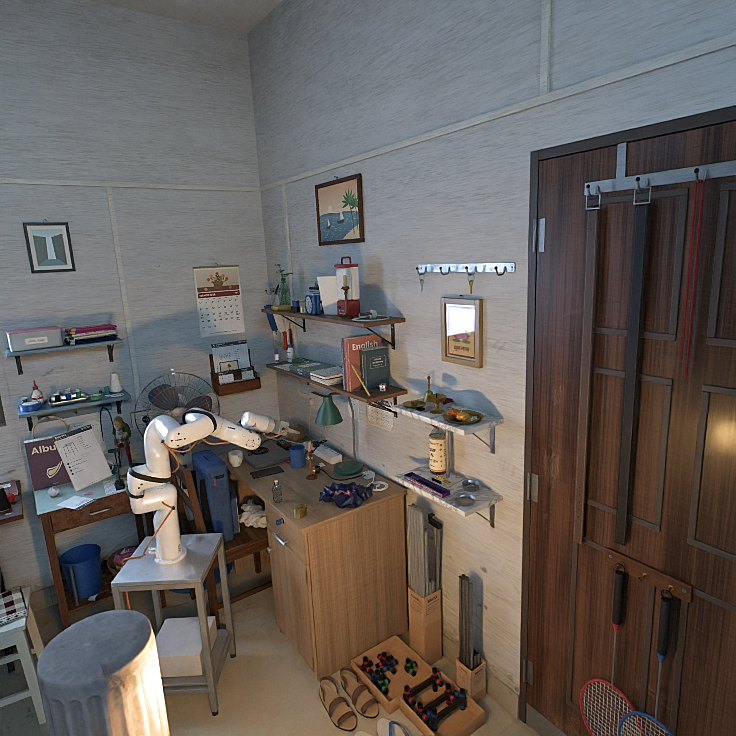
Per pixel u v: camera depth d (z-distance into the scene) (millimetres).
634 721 1569
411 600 2277
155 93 2757
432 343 2085
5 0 2348
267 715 2083
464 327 1909
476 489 1933
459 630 2072
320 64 2424
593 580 1634
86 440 2692
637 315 1363
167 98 2794
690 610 1394
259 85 2961
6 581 2691
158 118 2783
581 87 1401
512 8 1548
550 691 1859
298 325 2947
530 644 1903
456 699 2049
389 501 2317
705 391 1275
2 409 2629
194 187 2931
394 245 2185
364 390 2285
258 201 3172
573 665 1753
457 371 1991
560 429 1646
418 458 2282
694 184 1225
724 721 1366
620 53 1315
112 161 2688
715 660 1361
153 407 2754
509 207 1671
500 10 1583
